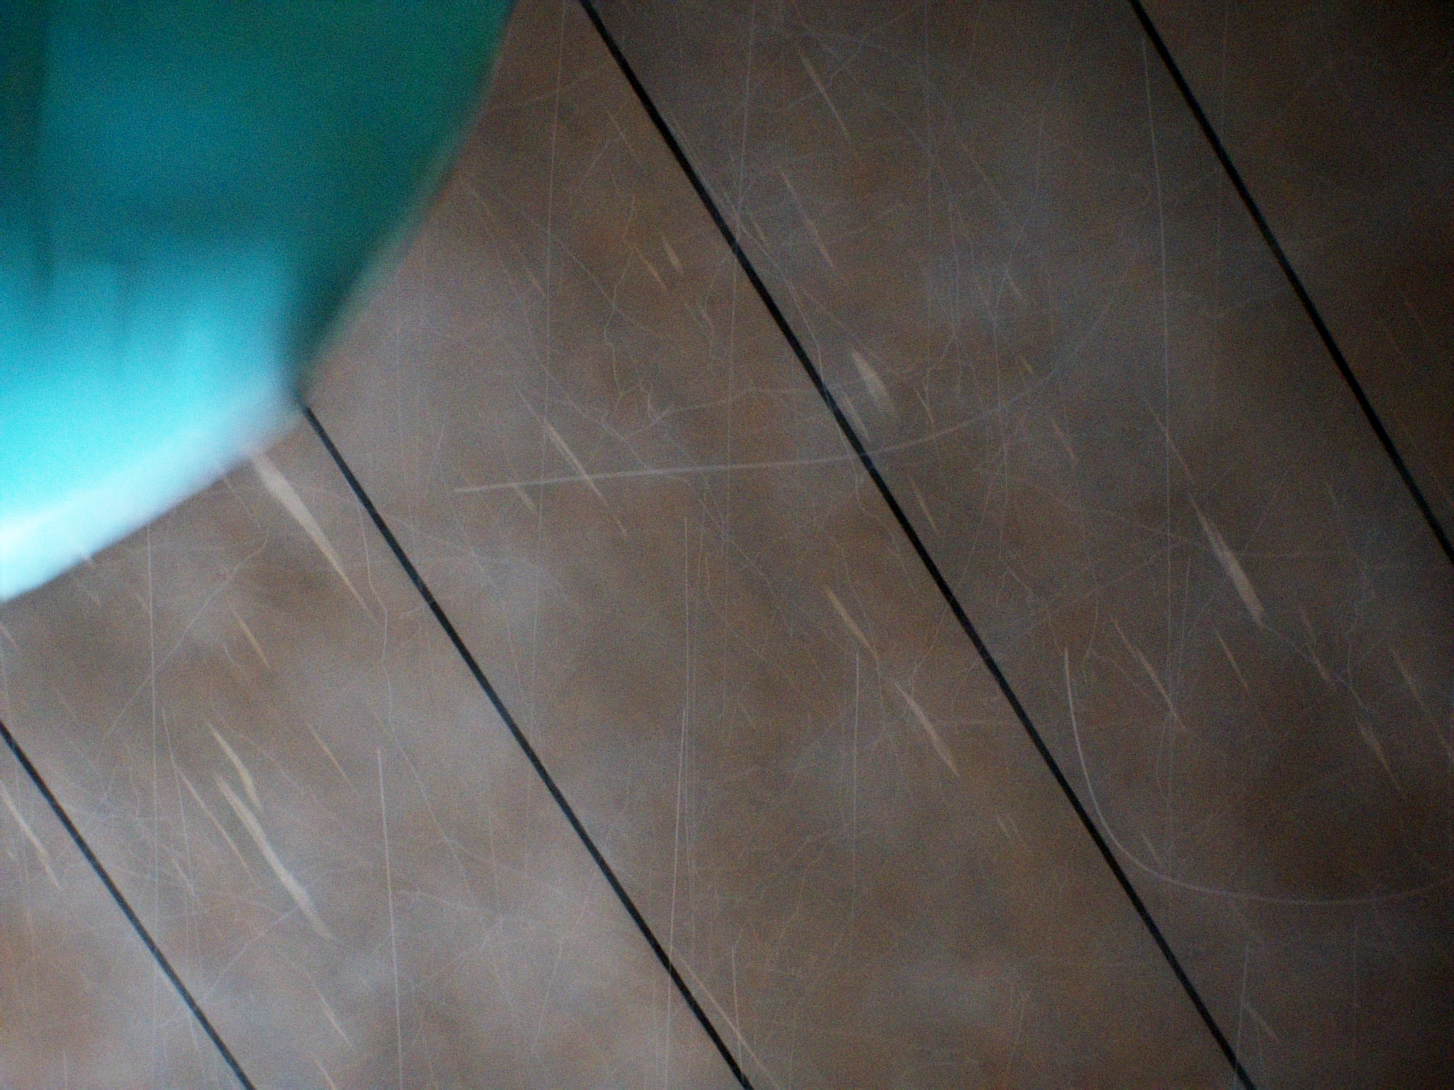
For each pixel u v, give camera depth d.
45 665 0.784
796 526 0.771
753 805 0.789
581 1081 0.808
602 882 0.795
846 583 0.774
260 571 0.777
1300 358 0.758
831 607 0.776
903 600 0.775
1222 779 0.785
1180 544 0.770
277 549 0.776
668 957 0.800
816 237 0.754
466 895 0.797
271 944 0.801
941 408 0.763
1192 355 0.759
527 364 0.763
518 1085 0.809
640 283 0.757
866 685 0.781
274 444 0.769
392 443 0.768
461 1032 0.806
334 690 0.784
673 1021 0.804
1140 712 0.781
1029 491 0.768
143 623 0.781
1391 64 0.740
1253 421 0.762
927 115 0.746
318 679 0.784
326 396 0.766
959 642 0.777
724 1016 0.803
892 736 0.784
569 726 0.785
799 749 0.785
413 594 0.778
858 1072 0.806
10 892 0.799
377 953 0.801
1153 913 0.794
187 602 0.780
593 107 0.747
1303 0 0.737
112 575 0.778
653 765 0.787
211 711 0.786
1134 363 0.759
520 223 0.754
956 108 0.745
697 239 0.754
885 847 0.791
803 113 0.746
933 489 0.768
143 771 0.791
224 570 0.777
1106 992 0.799
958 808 0.788
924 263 0.755
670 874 0.794
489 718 0.785
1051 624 0.776
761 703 0.782
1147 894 0.792
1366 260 0.752
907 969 0.799
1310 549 0.770
